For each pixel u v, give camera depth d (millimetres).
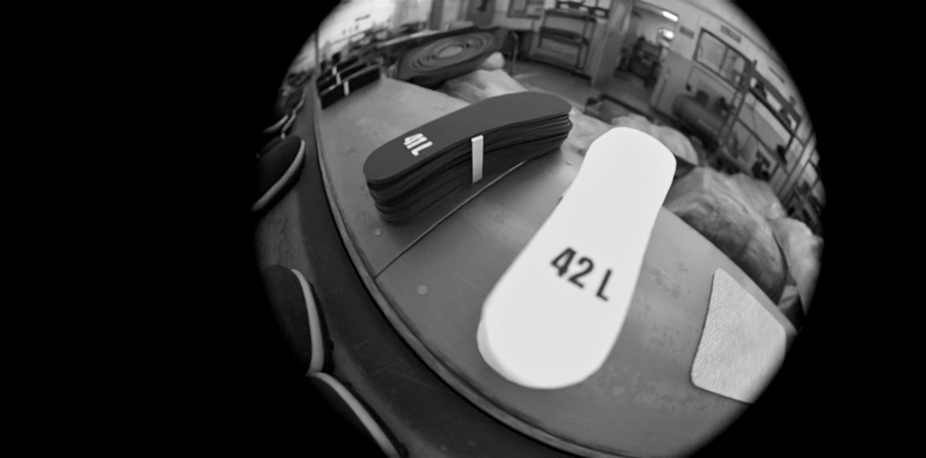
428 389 103
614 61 3083
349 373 83
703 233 576
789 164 1720
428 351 119
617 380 129
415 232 188
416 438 67
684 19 1823
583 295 104
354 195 199
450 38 579
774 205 789
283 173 144
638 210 150
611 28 2288
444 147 180
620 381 128
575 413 108
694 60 2270
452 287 164
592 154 185
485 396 111
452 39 584
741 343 138
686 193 681
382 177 146
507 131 227
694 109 2437
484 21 3684
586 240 126
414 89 421
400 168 155
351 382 78
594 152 188
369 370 94
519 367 77
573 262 115
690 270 209
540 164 280
